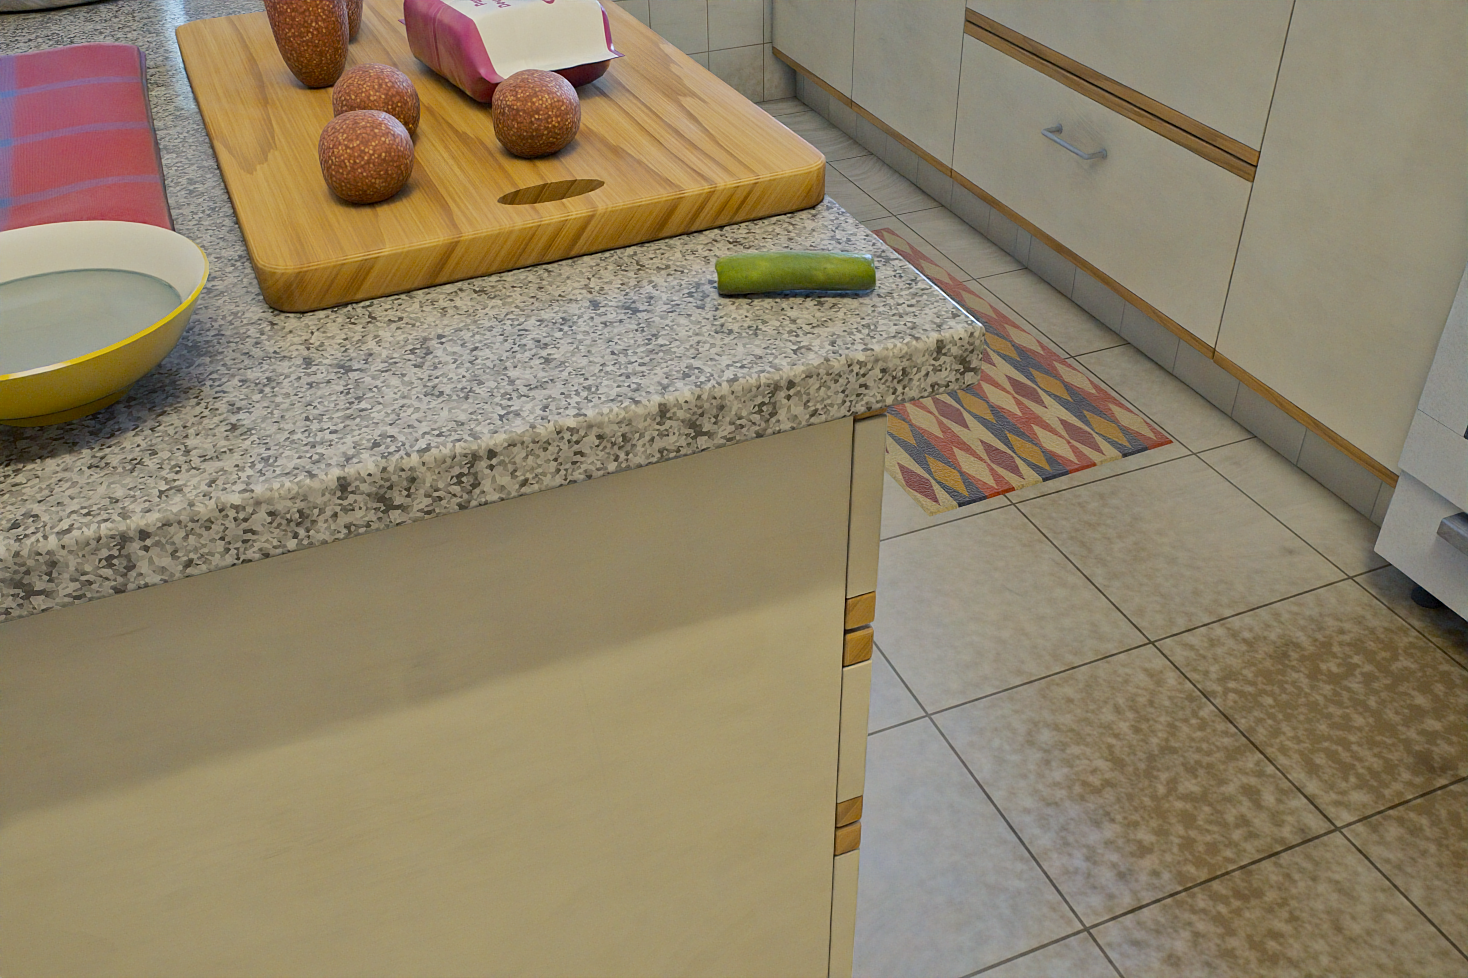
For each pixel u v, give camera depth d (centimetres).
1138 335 228.9
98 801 52.8
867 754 153.8
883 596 177.0
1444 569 160.5
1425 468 158.3
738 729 65.5
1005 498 194.7
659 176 61.1
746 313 54.5
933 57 257.9
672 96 70.0
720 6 319.0
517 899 66.1
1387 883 137.7
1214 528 187.9
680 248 59.7
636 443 49.7
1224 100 186.4
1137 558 182.6
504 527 53.2
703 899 72.1
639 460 50.2
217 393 50.1
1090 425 209.5
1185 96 193.7
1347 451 180.3
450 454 46.8
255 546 45.7
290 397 49.7
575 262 58.8
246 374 51.2
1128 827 144.4
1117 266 218.7
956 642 169.3
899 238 267.7
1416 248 161.7
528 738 60.2
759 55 329.9
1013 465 200.8
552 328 53.8
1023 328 237.0
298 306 54.9
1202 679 162.9
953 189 276.1
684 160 62.6
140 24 90.6
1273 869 139.4
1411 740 154.0
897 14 267.0
